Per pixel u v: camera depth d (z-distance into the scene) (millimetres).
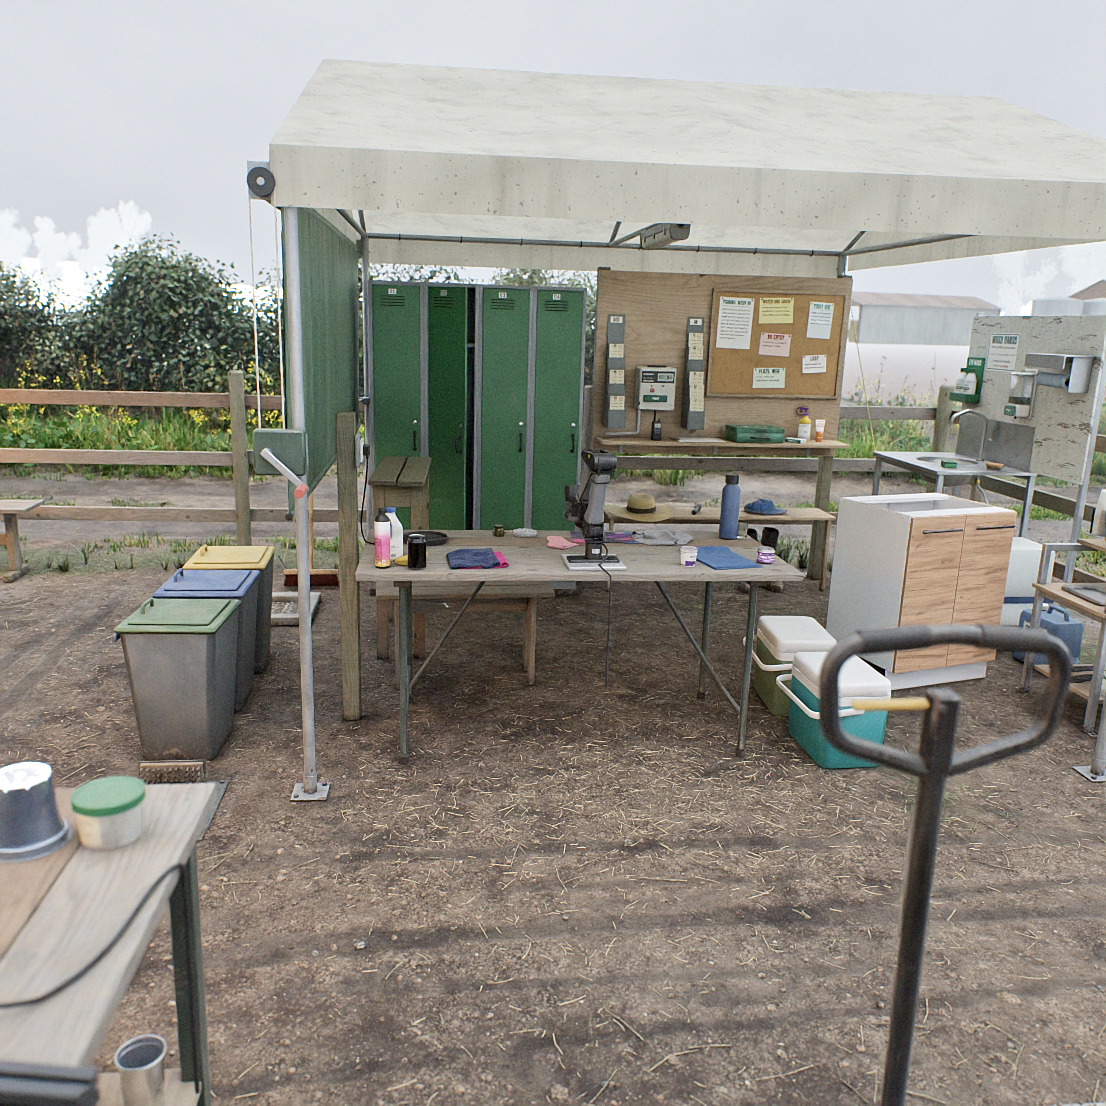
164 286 11937
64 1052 1069
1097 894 2864
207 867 2858
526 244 5718
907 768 1283
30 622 5014
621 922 2656
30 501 5824
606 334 5768
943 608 4369
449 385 5296
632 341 5794
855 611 4566
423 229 5593
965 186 3017
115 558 6325
